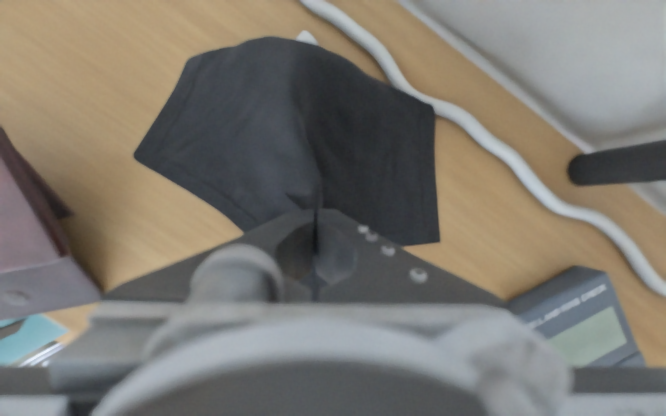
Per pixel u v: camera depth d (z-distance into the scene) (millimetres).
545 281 167
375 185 155
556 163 163
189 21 145
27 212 112
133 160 147
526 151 162
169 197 149
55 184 145
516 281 166
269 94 124
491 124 159
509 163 157
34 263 119
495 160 161
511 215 163
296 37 139
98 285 149
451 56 156
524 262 165
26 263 119
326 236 103
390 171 155
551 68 150
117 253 149
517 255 165
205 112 144
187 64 141
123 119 145
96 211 147
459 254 162
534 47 145
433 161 156
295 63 122
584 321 150
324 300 52
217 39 146
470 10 149
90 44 142
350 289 57
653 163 122
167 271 59
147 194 148
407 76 155
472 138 159
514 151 154
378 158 154
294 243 97
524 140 161
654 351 175
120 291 51
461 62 156
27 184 112
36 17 140
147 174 148
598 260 169
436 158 158
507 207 163
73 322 149
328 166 151
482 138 153
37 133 143
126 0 142
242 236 84
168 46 145
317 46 131
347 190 152
